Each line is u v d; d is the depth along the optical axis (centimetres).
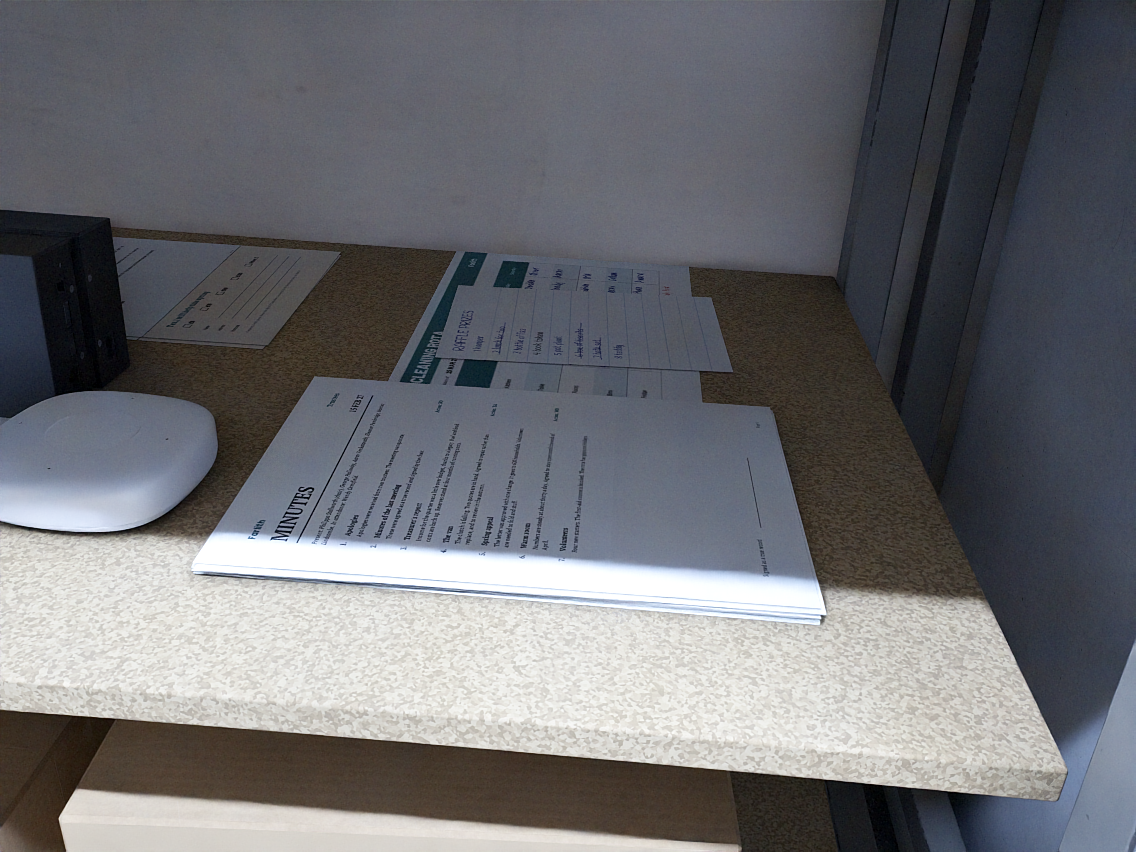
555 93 91.5
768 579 50.6
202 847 52.8
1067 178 73.3
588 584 49.5
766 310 84.7
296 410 63.9
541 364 73.2
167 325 75.9
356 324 78.1
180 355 71.7
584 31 89.0
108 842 52.7
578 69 90.5
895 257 87.9
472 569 50.1
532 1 88.2
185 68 92.9
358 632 46.6
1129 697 37.4
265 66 92.3
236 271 86.6
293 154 95.7
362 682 43.7
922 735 42.5
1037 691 72.0
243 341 74.0
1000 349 83.3
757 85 90.0
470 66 91.0
